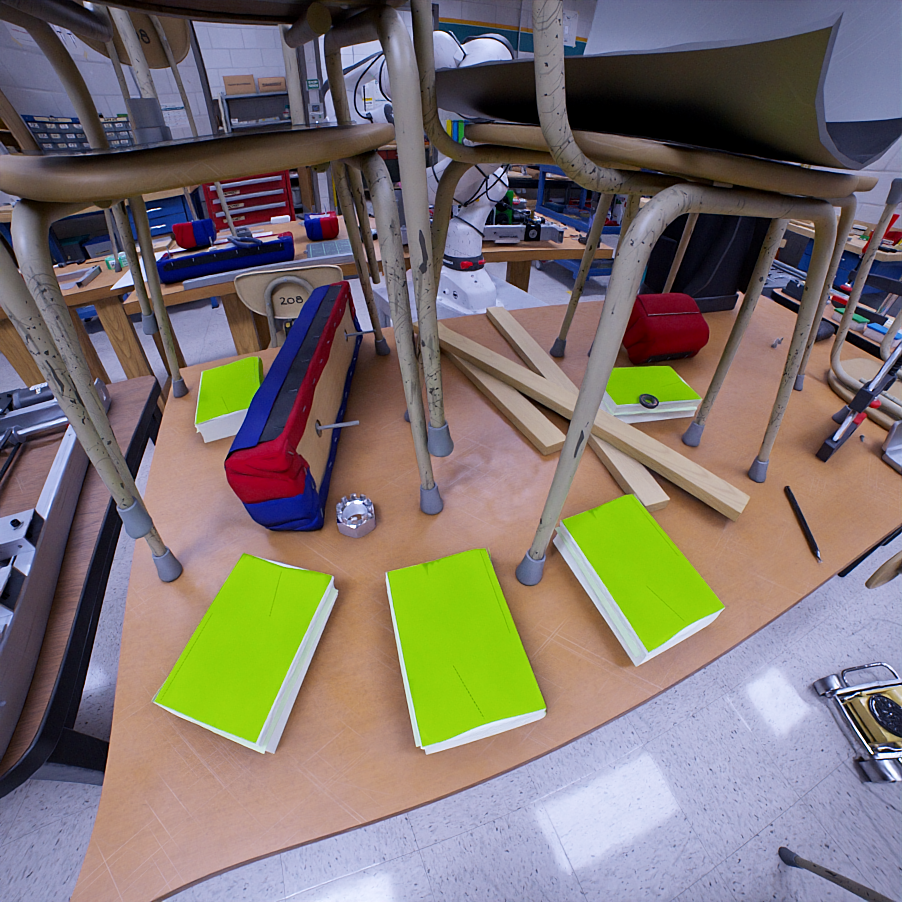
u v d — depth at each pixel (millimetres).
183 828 276
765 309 1187
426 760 335
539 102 224
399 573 435
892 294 1061
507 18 3595
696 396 700
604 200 658
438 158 4435
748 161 232
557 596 461
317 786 312
